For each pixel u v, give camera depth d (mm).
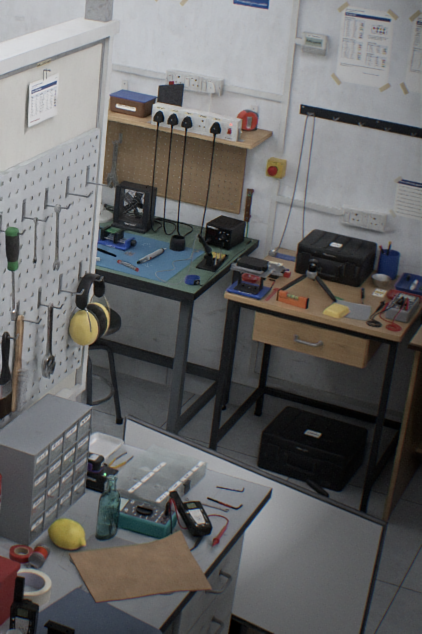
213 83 5467
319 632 4031
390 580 4586
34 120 3282
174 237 5440
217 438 5258
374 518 3832
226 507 3555
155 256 5334
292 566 4053
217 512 3529
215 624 3610
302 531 4003
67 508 3511
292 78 5345
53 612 3079
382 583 4568
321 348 4928
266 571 4124
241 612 4223
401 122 5163
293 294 5066
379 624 4337
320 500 3935
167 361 5857
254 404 5784
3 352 3294
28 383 3549
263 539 4107
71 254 3614
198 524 3393
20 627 2942
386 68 5138
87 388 5355
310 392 5634
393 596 4493
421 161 5161
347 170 5325
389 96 5161
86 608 3098
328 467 5138
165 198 5461
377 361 5461
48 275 3517
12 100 3190
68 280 3632
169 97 5500
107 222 5681
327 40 5219
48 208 3434
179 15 5520
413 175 5191
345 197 5358
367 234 5349
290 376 5678
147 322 5963
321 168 5379
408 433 4902
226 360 5134
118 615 3078
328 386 5600
